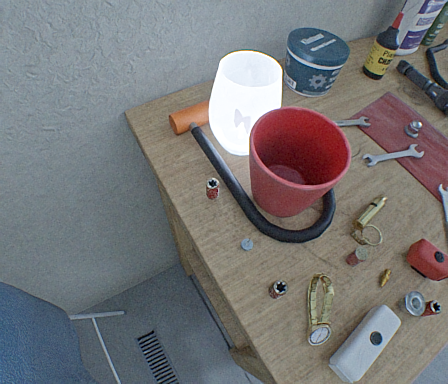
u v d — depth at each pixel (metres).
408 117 0.430
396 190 0.354
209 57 0.432
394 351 0.248
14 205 0.451
